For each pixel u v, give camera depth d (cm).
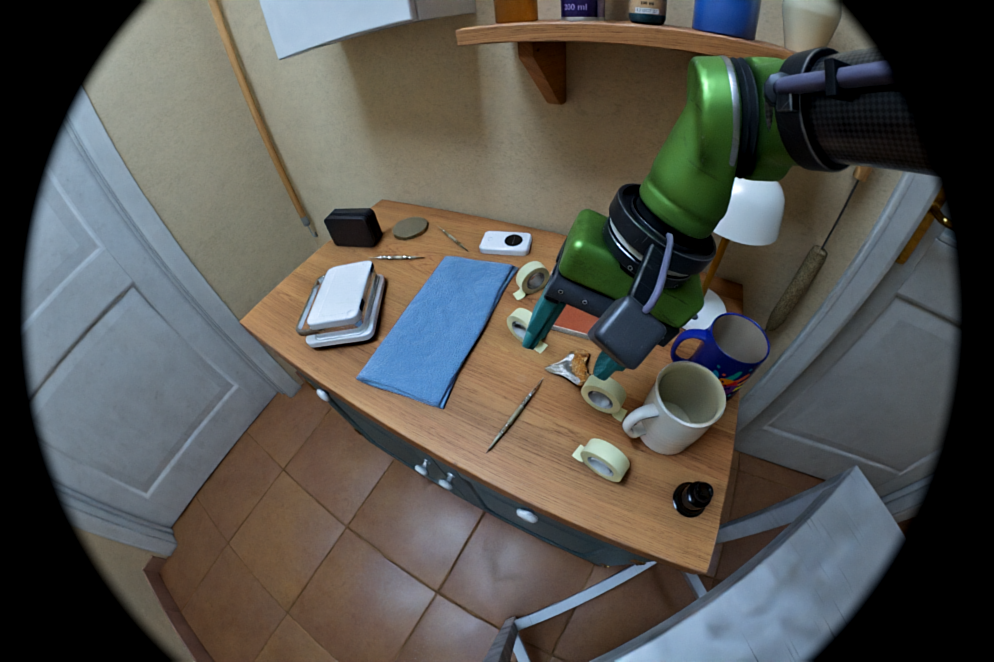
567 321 51.3
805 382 68.9
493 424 42.7
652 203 16.3
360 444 124.7
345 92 68.1
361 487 112.8
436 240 71.6
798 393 72.4
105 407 72.6
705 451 36.3
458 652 74.4
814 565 21.9
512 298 57.5
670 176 14.8
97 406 69.9
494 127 59.2
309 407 137.8
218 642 70.2
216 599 81.3
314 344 52.6
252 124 90.2
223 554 93.7
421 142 69.9
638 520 32.5
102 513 67.1
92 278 63.5
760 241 33.2
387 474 115.7
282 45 45.5
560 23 29.1
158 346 88.8
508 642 50.1
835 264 41.7
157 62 55.4
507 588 86.9
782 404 78.2
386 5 34.2
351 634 78.0
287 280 69.1
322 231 122.4
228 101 79.7
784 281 49.7
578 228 20.2
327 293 54.9
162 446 94.3
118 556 69.2
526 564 91.4
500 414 43.6
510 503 61.5
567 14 32.3
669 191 15.2
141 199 66.6
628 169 52.7
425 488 111.4
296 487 113.3
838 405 66.7
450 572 91.8
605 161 53.8
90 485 66.5
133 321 78.9
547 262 62.9
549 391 45.1
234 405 123.1
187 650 60.7
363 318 52.6
